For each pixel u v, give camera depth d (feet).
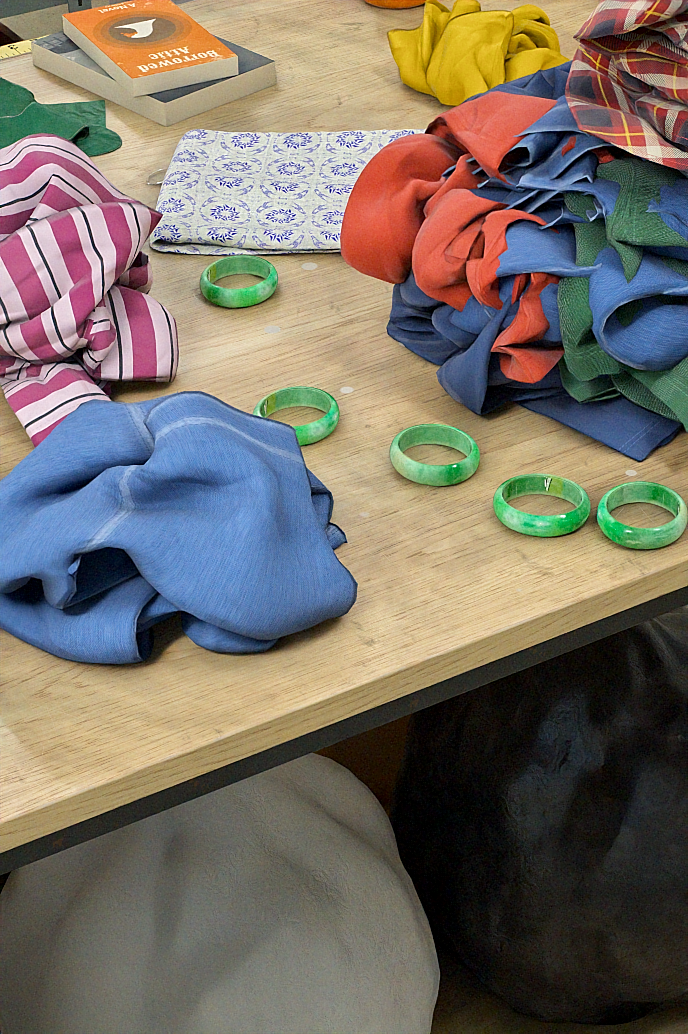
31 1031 6.545
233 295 6.535
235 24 8.218
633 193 5.880
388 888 6.647
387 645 5.294
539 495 5.777
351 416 6.092
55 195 6.089
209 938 6.385
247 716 5.097
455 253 5.981
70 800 4.902
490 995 7.686
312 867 6.522
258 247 6.805
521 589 5.460
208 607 5.136
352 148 7.282
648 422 5.962
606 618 5.680
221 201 7.003
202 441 5.255
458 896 7.312
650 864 7.042
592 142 5.963
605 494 5.677
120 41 7.737
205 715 5.102
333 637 5.322
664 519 5.683
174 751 5.005
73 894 6.505
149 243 6.894
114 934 6.409
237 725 5.072
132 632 5.170
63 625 5.243
